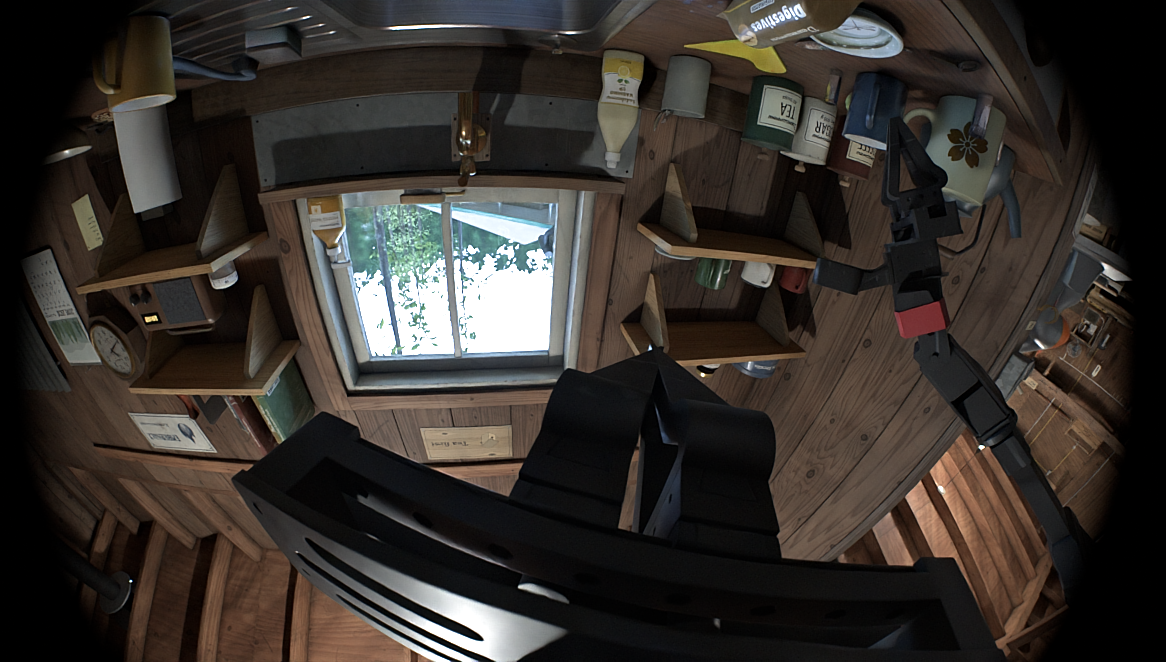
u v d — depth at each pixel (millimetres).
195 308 512
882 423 689
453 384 942
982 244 418
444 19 374
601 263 812
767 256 687
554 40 442
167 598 981
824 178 799
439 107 563
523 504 53
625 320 937
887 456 664
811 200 833
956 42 134
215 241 472
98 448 701
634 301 909
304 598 1284
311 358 794
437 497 51
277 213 571
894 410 656
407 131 573
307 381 829
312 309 710
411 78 508
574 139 654
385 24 355
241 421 624
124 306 533
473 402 969
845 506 778
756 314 1027
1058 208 247
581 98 598
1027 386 2376
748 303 995
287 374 736
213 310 547
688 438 62
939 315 198
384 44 427
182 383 540
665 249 657
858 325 769
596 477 58
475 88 547
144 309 457
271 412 653
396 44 436
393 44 434
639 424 64
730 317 1010
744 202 805
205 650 861
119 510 1010
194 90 366
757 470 60
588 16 391
